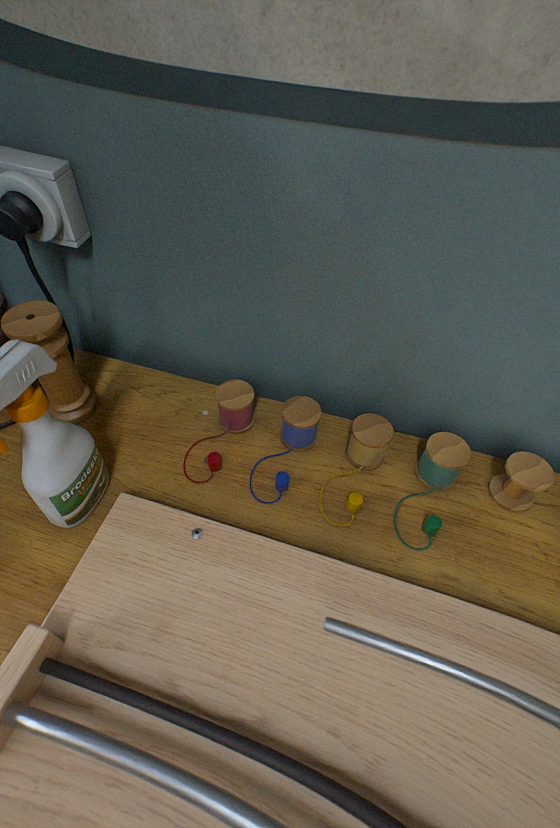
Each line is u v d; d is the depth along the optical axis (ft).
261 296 1.780
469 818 1.207
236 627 1.429
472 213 1.328
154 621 1.438
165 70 1.312
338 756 1.244
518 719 1.314
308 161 1.363
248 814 1.100
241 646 1.396
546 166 1.202
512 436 1.911
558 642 1.430
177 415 2.040
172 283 1.875
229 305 1.865
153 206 1.640
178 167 1.504
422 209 1.362
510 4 1.048
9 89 1.510
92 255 1.901
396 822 1.136
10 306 2.326
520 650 1.410
